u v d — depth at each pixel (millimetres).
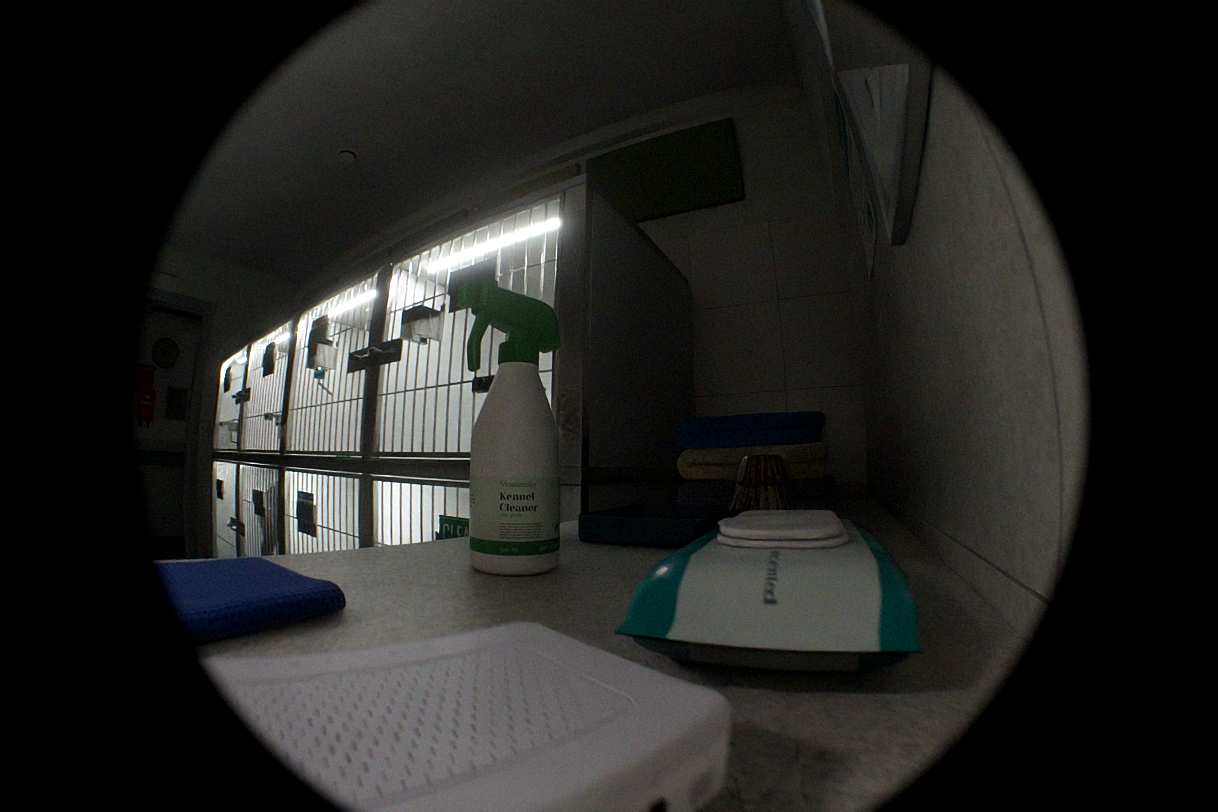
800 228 1351
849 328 1250
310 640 151
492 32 1235
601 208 964
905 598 119
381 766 54
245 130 1442
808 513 230
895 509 580
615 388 970
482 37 1253
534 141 1904
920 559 296
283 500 1485
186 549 2309
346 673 85
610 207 1005
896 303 472
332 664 88
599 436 897
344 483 1767
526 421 327
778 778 83
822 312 1296
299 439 1449
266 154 1655
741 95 1445
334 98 1420
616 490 947
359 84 1377
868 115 330
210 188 1775
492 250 1222
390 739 62
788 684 135
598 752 66
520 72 1455
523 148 1953
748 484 422
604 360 934
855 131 497
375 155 1866
